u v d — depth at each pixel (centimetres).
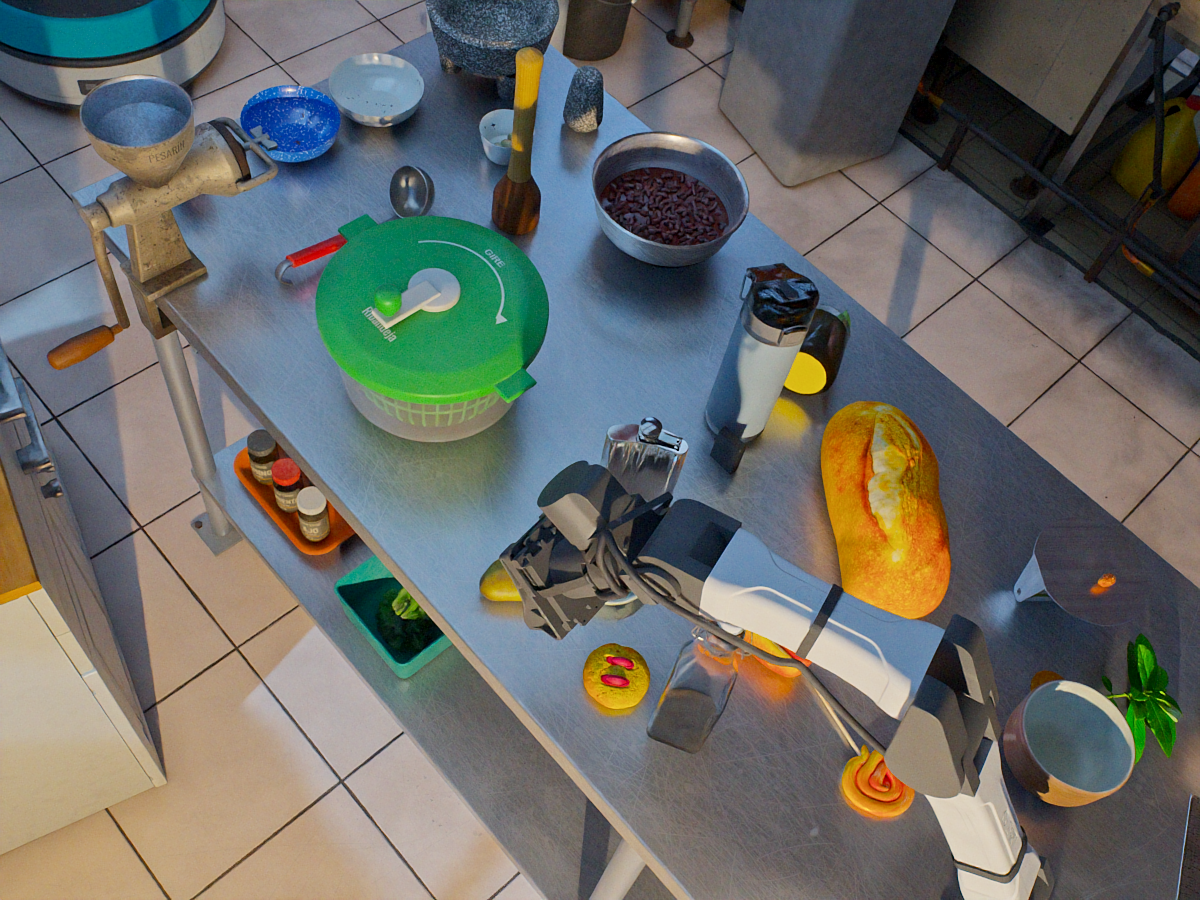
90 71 268.1
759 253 162.7
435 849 199.3
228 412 241.5
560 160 167.3
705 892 113.9
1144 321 293.6
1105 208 290.2
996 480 146.7
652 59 323.2
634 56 322.9
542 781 186.2
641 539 95.7
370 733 208.8
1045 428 269.9
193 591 218.9
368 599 199.0
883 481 130.4
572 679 124.2
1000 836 96.2
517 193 152.5
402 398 124.5
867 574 127.9
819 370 144.0
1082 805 124.4
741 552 90.9
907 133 320.9
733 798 119.5
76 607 162.3
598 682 122.1
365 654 193.7
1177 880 121.3
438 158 164.1
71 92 272.2
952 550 140.0
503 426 140.7
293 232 152.9
